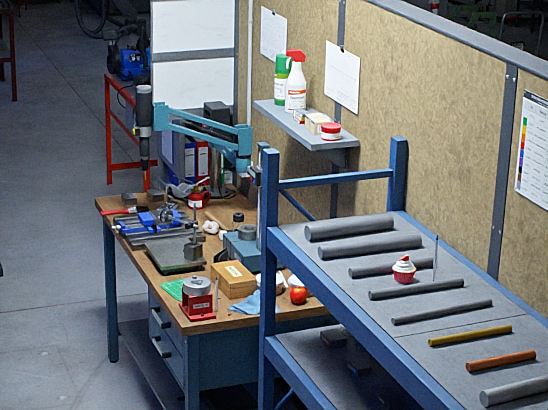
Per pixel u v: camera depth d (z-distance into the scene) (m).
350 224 3.667
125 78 7.521
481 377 2.836
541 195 3.118
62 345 5.762
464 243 3.556
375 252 3.563
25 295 6.291
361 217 3.706
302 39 4.586
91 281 6.492
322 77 4.442
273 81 4.939
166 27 5.219
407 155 3.851
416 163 3.797
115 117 7.538
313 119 4.227
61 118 9.458
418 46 3.689
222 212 5.220
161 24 5.204
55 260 6.750
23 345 5.745
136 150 8.717
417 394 2.845
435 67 3.601
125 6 12.457
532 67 3.113
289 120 4.380
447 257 3.541
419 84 3.714
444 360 2.916
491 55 3.278
